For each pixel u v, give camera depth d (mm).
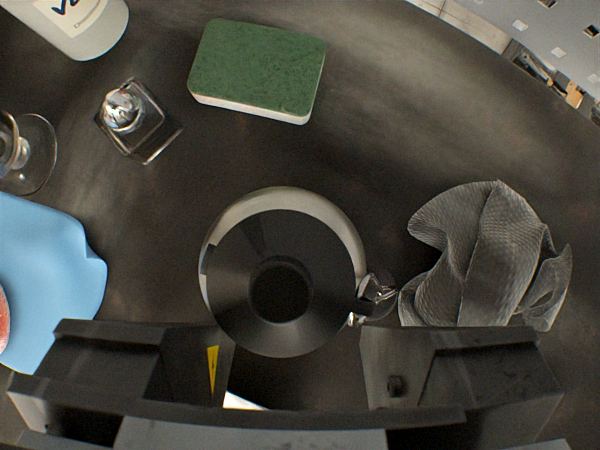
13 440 321
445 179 321
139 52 320
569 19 206
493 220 307
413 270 321
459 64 321
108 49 316
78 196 320
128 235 320
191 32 320
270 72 288
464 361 71
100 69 319
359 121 321
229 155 320
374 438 54
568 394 322
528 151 321
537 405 61
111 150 320
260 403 321
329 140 320
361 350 162
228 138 320
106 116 245
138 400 59
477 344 73
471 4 252
